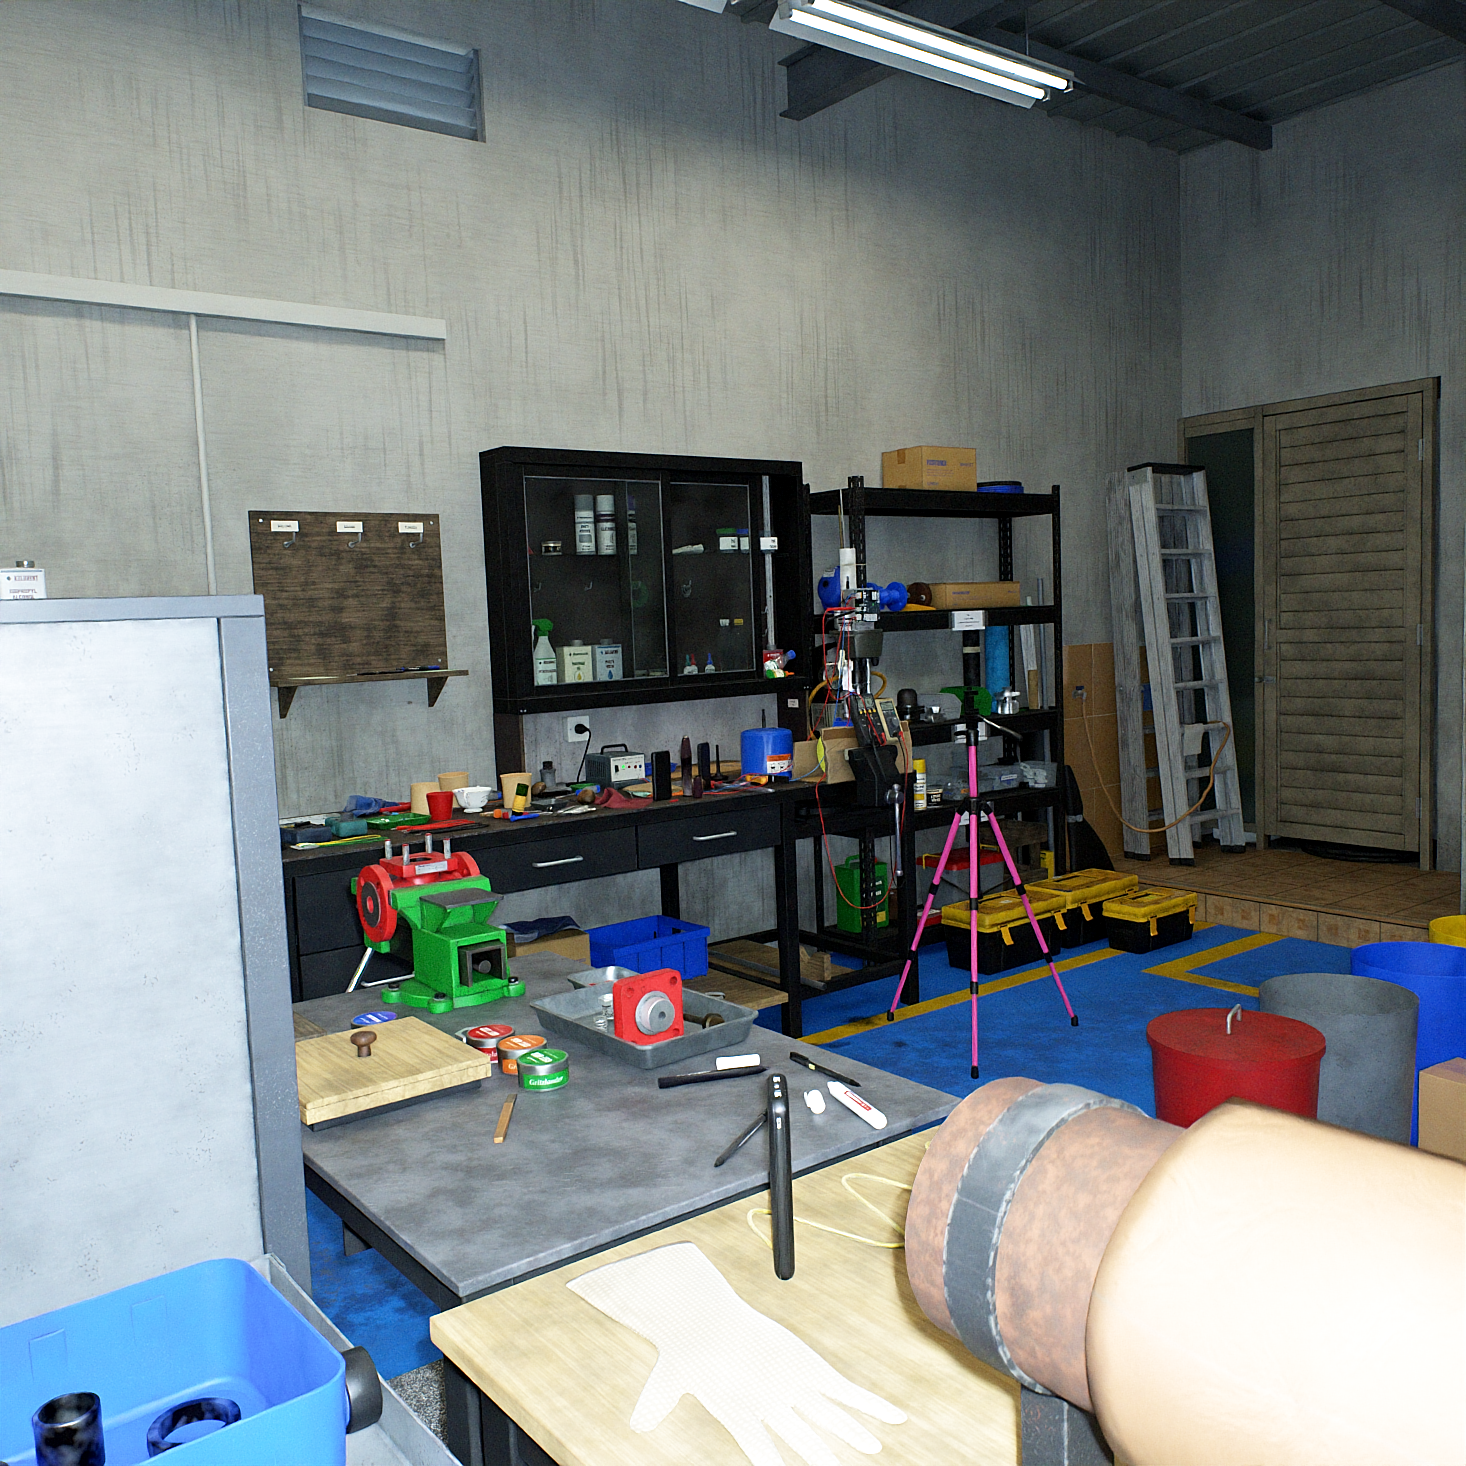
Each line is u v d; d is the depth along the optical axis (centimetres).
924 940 526.0
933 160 552.6
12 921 108.4
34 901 109.3
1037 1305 60.3
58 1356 93.9
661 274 472.8
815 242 515.7
